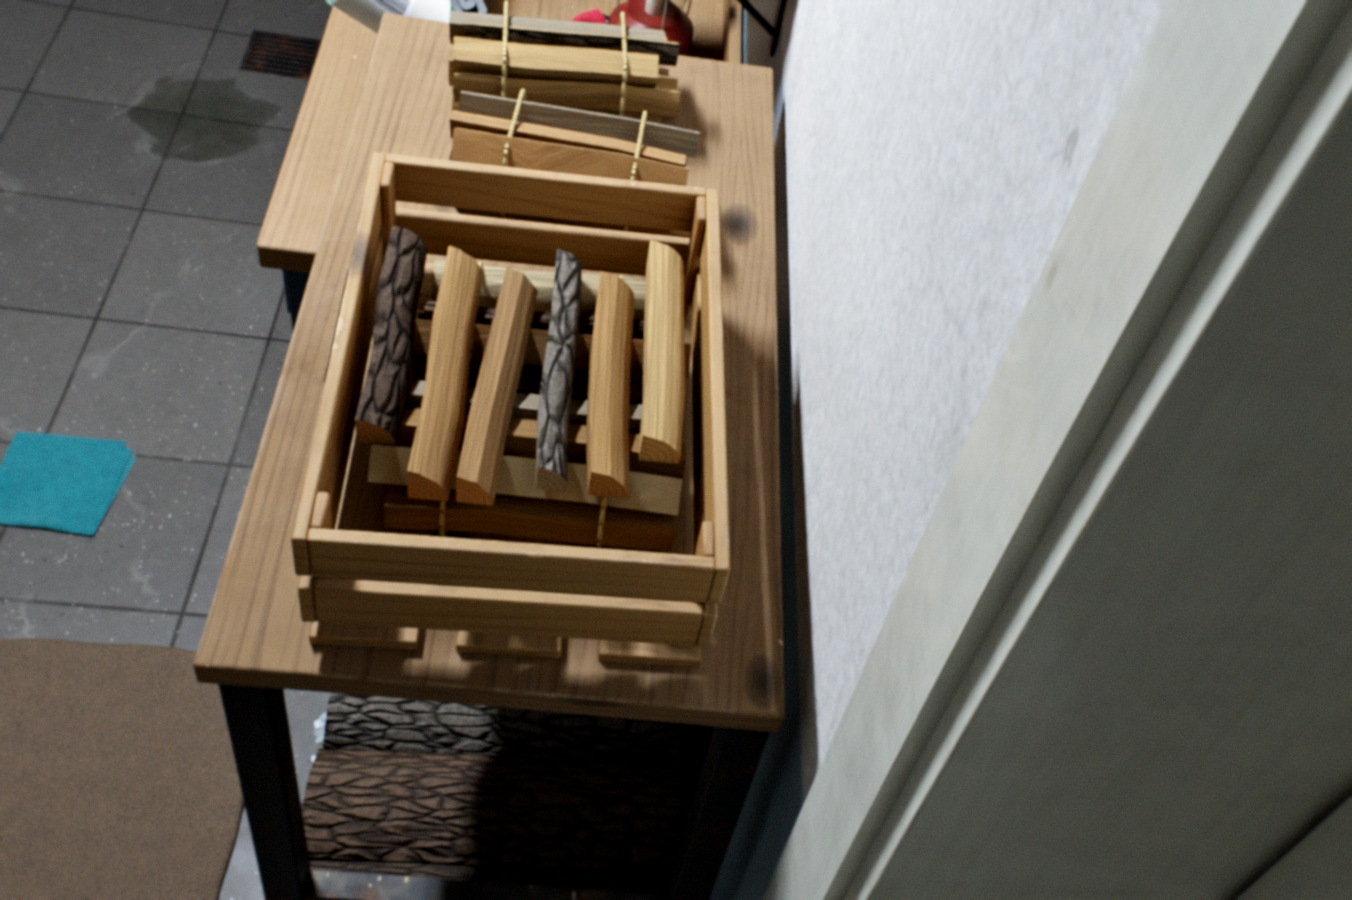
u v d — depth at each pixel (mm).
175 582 2238
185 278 2658
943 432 638
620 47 1193
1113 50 481
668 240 1054
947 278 662
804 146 1171
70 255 2654
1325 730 537
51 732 2050
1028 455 476
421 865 1208
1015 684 521
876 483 763
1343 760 554
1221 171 363
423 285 993
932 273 691
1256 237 356
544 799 1240
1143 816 598
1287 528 444
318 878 1138
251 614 871
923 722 585
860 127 928
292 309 1631
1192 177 373
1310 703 523
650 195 1017
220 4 3204
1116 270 417
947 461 627
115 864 1944
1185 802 587
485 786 1239
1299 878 595
